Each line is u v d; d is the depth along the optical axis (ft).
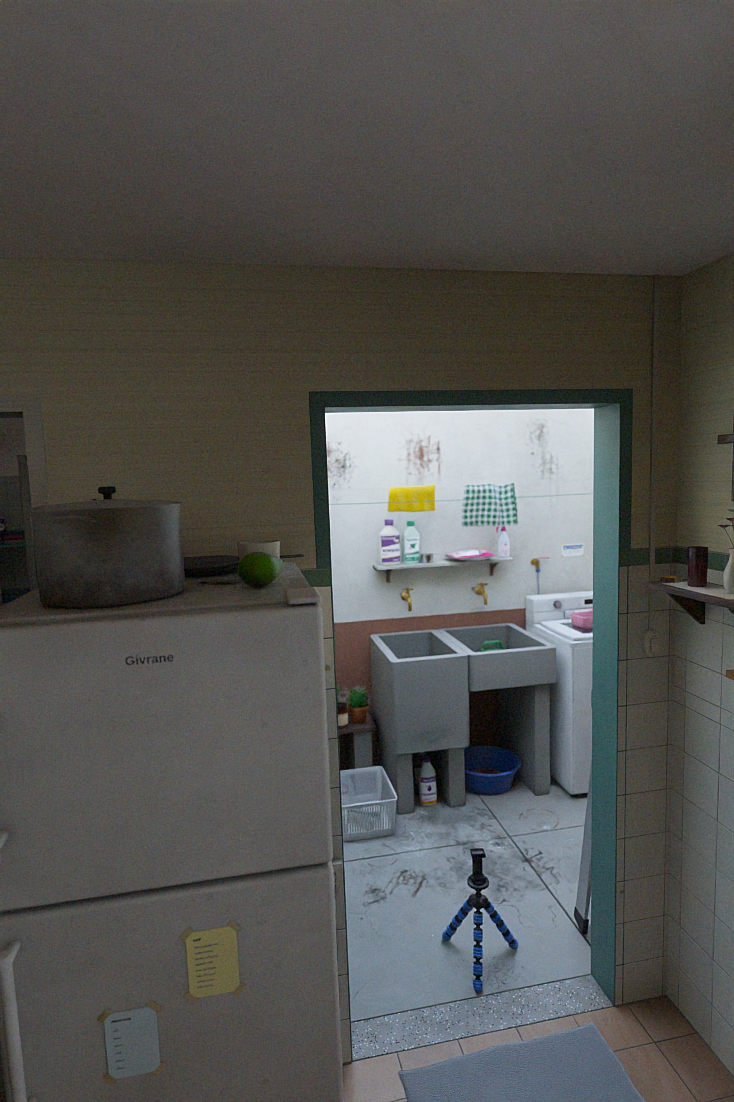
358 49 2.753
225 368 5.448
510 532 12.777
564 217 4.652
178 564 4.118
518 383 5.970
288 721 3.692
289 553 5.723
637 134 3.534
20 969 3.545
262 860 3.751
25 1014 3.577
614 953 6.852
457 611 12.737
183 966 3.726
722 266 5.656
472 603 12.781
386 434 12.078
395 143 3.538
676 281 6.170
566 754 11.355
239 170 3.780
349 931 8.225
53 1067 3.640
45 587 3.821
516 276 5.857
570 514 12.989
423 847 10.030
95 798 3.525
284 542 5.704
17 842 3.469
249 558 4.204
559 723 11.552
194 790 3.628
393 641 12.382
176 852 3.646
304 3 2.476
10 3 2.423
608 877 6.883
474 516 11.745
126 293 5.235
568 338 6.018
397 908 8.631
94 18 2.516
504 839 10.168
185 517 5.515
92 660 3.444
